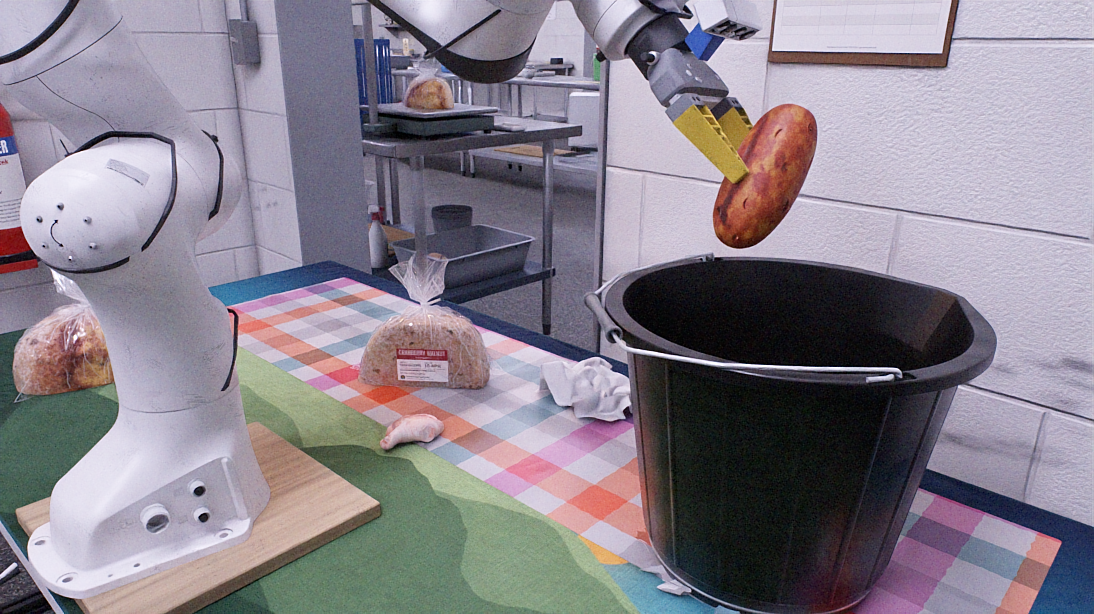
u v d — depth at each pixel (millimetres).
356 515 813
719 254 1173
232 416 777
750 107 1079
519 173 7203
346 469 930
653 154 1216
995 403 942
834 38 969
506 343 1310
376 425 1034
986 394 947
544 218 3144
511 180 6853
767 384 556
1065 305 865
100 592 697
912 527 827
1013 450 941
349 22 2064
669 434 655
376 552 781
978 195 901
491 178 6941
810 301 833
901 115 940
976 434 967
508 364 1227
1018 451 937
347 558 772
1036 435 918
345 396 1115
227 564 735
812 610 676
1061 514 920
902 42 914
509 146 7121
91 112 678
